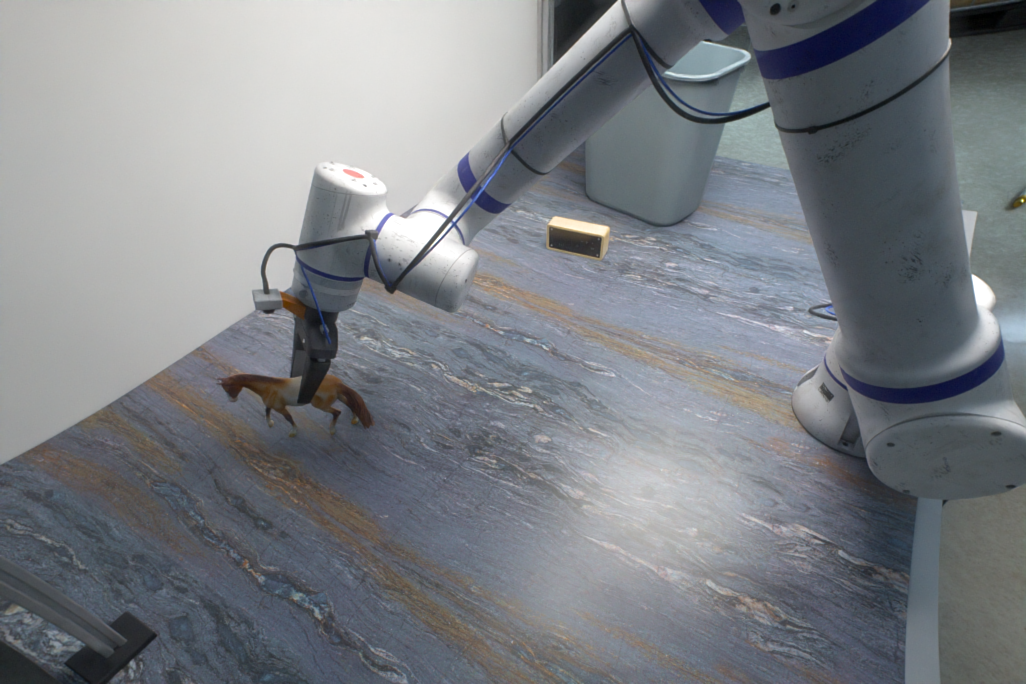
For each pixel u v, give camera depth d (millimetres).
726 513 894
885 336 655
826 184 570
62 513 918
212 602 805
